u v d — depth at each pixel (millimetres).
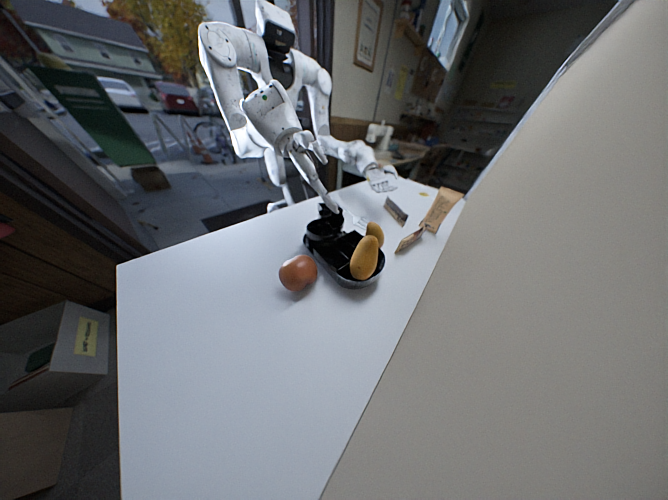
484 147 3343
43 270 649
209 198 2020
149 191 1992
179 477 156
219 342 250
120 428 174
